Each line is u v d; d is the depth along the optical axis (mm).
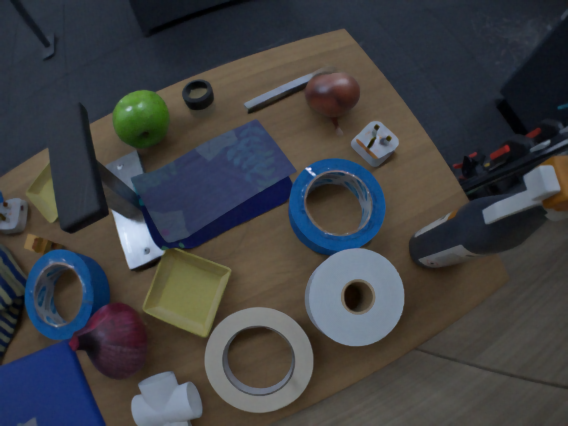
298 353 312
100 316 286
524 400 134
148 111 342
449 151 1419
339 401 295
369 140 389
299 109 423
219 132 412
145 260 350
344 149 406
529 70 1173
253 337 339
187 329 321
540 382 141
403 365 305
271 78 439
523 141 512
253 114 420
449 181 395
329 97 362
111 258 362
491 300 335
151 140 376
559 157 132
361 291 343
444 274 359
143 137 364
